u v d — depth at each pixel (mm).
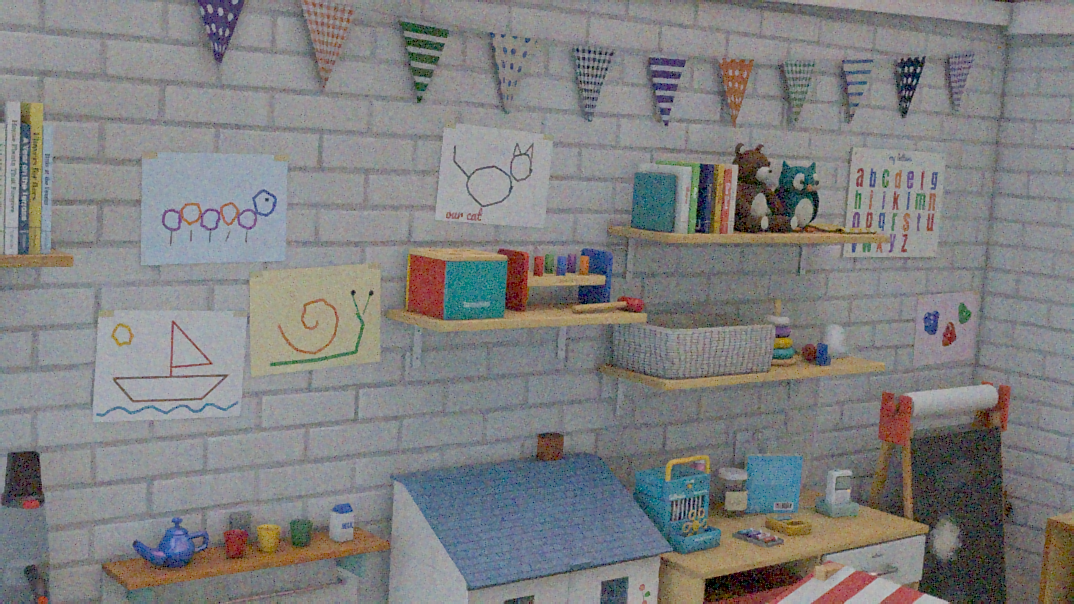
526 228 3147
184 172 2628
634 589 3055
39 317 2498
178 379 2676
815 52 3656
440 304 2831
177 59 2591
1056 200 4061
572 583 2940
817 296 3792
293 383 2834
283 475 2848
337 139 2820
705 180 3191
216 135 2662
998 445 3908
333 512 2858
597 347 3326
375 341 2939
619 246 3329
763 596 3199
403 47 2886
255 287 2751
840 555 3328
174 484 2702
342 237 2858
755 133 3559
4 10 2389
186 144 2625
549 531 2968
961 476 3799
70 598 2603
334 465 2920
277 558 2723
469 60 2992
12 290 2463
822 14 3656
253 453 2799
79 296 2538
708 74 3431
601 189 3268
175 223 2630
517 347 3177
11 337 2472
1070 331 4036
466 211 3037
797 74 3593
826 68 3691
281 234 2770
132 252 2590
